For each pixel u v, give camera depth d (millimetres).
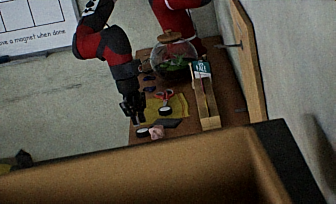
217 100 2411
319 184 1034
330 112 824
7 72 3340
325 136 894
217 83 2583
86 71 3349
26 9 3204
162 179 507
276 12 1121
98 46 2148
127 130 3482
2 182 497
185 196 514
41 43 3272
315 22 802
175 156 500
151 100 2537
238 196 518
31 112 3428
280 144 876
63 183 501
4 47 3275
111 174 502
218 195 516
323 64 806
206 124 2166
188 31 2935
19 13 3211
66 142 3499
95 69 3347
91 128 3472
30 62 3323
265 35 1348
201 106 2260
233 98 2400
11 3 3191
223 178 510
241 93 2433
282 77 1216
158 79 2765
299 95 1052
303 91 1004
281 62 1187
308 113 999
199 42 2989
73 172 499
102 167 499
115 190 507
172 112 2381
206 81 2491
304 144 1108
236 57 2373
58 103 3413
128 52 2148
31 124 3454
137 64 2146
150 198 512
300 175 788
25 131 3468
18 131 3467
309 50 882
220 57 2890
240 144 501
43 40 3266
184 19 2919
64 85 3375
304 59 936
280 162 828
